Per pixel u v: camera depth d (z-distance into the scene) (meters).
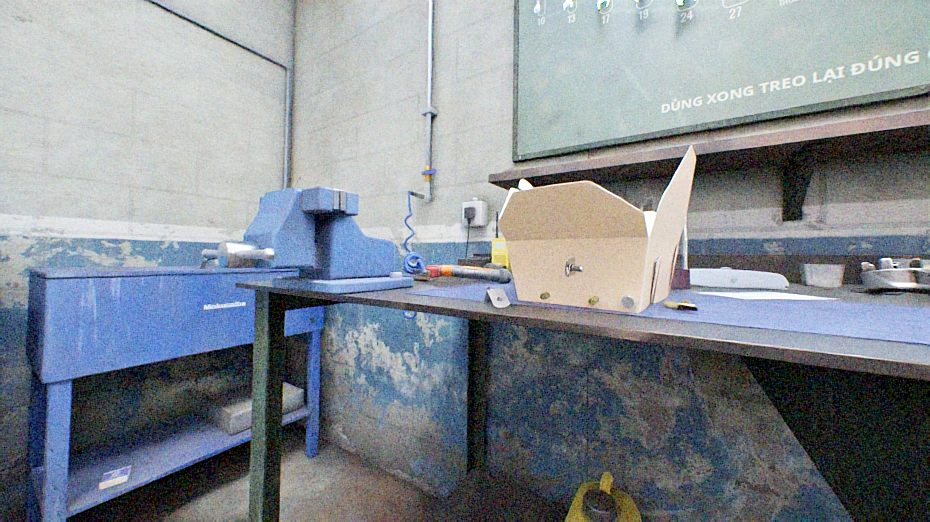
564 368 0.942
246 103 1.594
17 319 1.037
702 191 0.776
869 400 0.220
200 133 1.439
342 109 1.543
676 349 0.795
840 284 0.554
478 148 1.122
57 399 0.823
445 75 1.210
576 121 0.928
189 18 1.393
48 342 0.806
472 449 1.050
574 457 0.920
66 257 1.121
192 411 1.415
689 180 0.317
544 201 0.263
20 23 1.042
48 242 1.088
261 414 0.486
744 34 0.730
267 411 0.483
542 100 0.985
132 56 1.258
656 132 0.816
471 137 1.139
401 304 0.309
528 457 0.994
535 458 0.982
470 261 0.955
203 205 1.448
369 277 0.446
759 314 0.258
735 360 0.734
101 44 1.190
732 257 0.724
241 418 1.222
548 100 0.975
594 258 0.267
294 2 1.797
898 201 0.612
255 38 1.629
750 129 0.731
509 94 1.063
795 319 0.238
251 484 0.497
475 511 0.877
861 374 0.230
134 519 1.067
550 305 0.292
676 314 0.253
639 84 0.842
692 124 0.778
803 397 0.331
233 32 1.547
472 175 1.133
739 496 0.724
